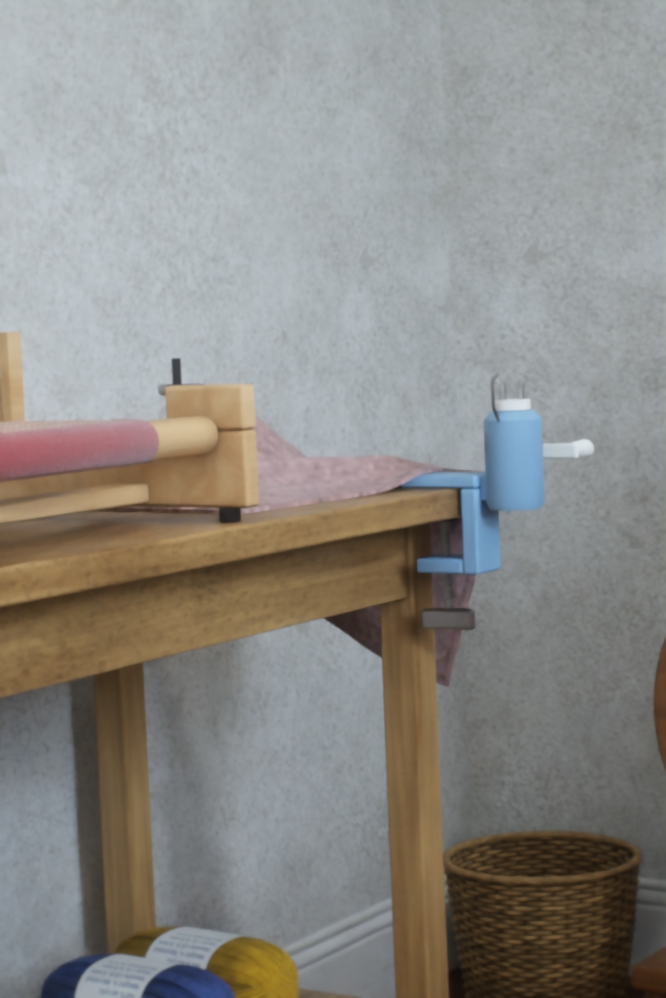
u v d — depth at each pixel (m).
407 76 2.997
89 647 1.741
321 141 2.822
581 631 3.033
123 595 1.776
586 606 3.025
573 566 3.031
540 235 3.014
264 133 2.717
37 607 1.689
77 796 2.427
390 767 2.172
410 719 2.155
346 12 2.869
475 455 3.099
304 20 2.788
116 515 1.931
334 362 2.851
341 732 2.870
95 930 2.454
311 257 2.805
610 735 3.023
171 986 2.058
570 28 2.963
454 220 3.084
